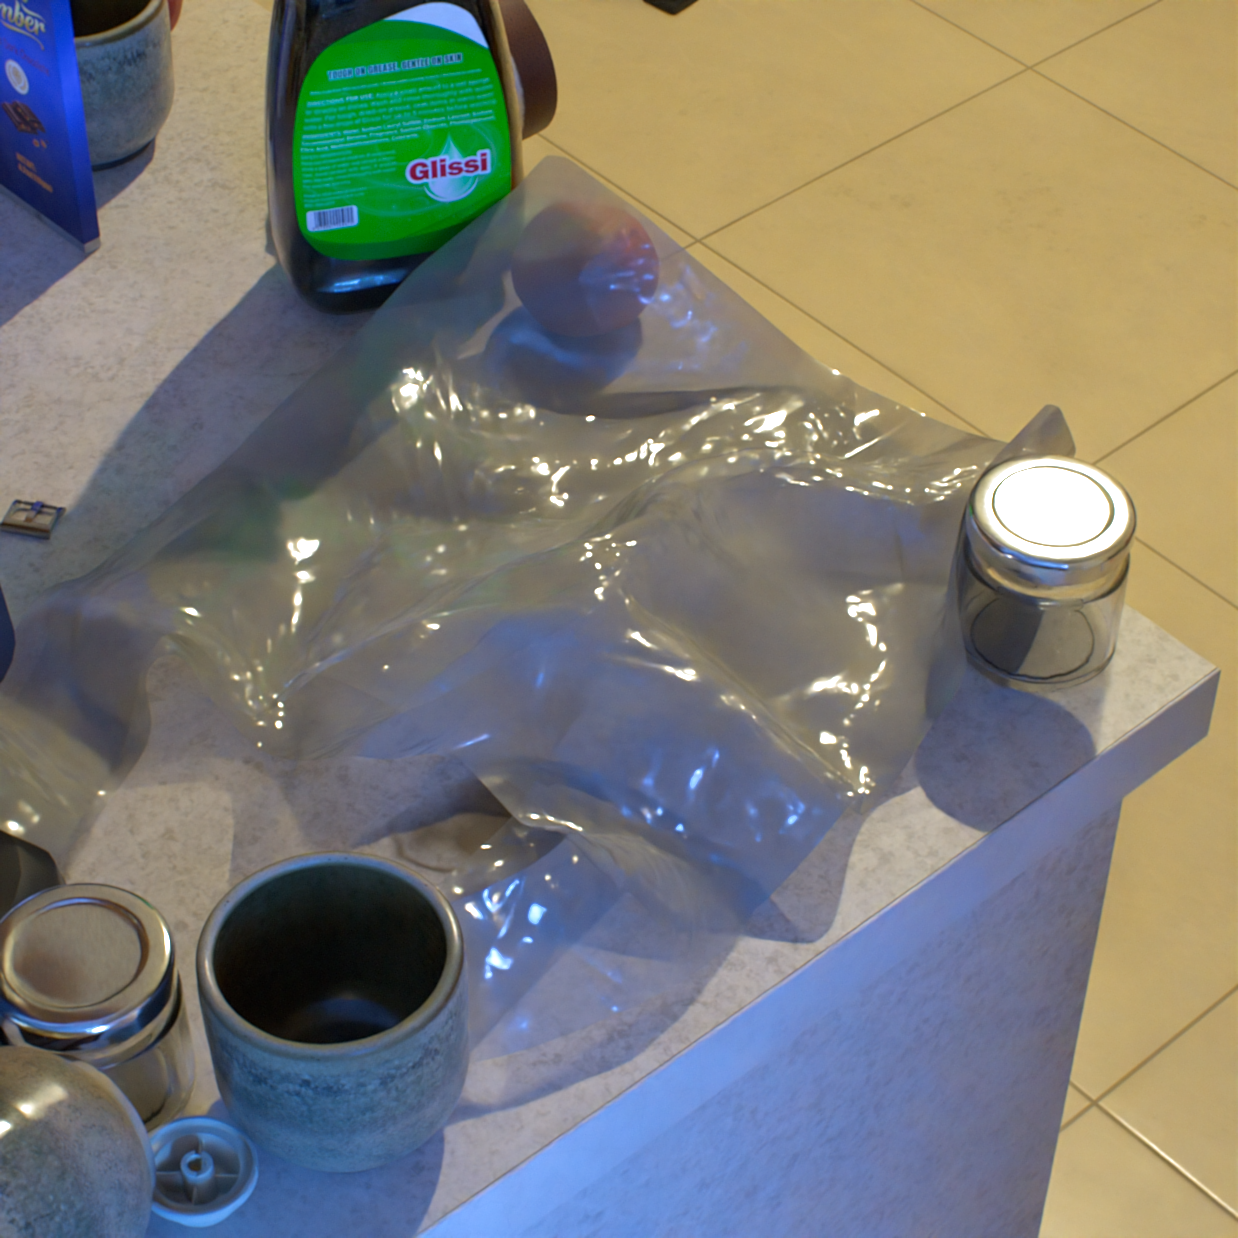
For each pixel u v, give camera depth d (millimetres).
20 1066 880
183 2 1476
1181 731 1129
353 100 1207
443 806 1071
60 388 1248
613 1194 1055
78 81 1259
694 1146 1079
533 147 2941
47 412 1236
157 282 1303
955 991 1165
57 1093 874
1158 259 2807
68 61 1248
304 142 1216
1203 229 2844
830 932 1027
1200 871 2233
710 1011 1001
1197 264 2802
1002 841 1069
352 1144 919
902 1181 1237
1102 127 2973
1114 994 2145
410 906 946
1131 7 3145
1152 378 2673
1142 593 2462
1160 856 2245
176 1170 947
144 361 1261
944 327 2727
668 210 2862
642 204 2869
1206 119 2986
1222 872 2233
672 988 1009
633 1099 981
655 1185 1075
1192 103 3008
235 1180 936
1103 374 2677
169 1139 941
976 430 2618
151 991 918
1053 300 2758
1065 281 2780
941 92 3017
